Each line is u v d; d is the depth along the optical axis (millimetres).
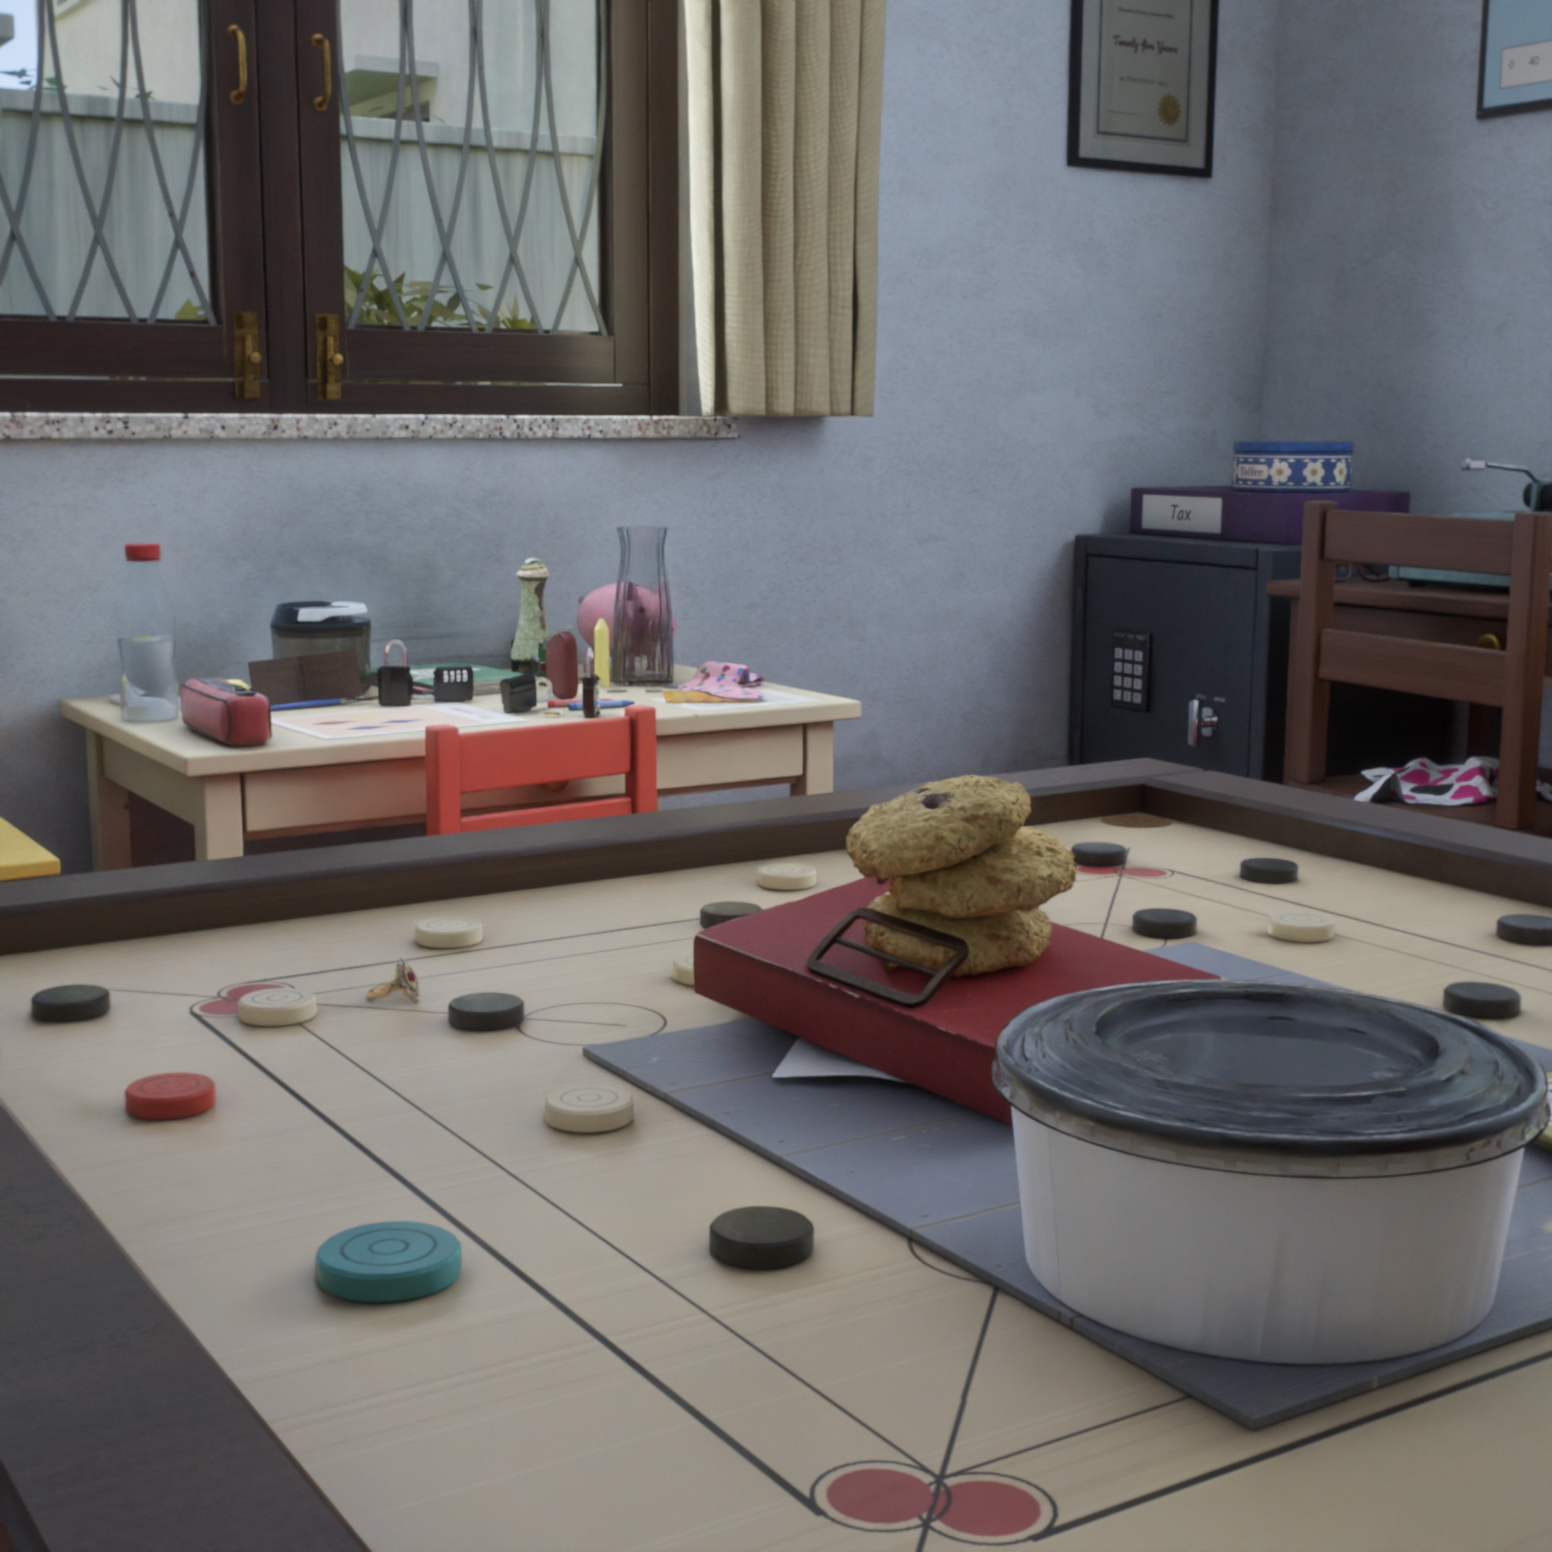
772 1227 611
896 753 3288
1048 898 765
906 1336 557
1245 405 3579
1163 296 3447
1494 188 3160
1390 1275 528
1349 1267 525
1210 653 3150
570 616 2949
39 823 2597
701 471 3029
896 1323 565
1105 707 3363
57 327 2616
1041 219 3291
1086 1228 552
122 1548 410
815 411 2957
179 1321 516
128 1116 730
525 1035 828
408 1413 513
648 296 3054
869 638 3229
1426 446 3309
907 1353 547
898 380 3190
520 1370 536
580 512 2934
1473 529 2477
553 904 1052
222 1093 755
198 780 2186
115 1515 422
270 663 2497
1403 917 1031
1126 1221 541
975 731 3366
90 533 2580
